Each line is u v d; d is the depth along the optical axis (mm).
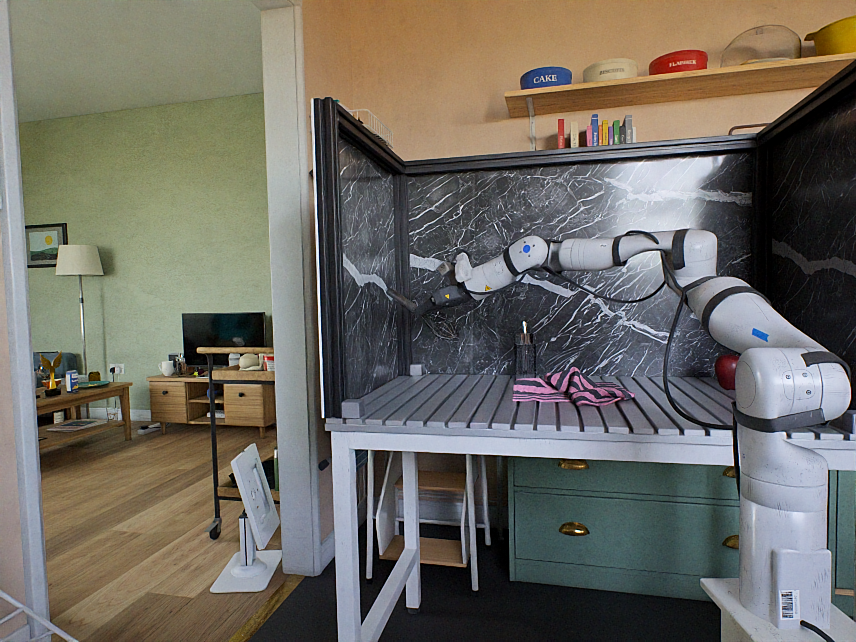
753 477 664
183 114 4395
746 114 2075
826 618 639
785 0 2022
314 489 2006
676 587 1820
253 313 4105
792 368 633
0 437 901
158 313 4565
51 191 4760
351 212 1348
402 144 2410
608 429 1043
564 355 1662
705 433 1023
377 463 2528
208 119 4342
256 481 2112
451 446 1123
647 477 1815
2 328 906
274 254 1977
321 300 1158
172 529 2457
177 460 3497
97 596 1917
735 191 1530
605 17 2176
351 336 1338
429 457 2465
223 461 3454
